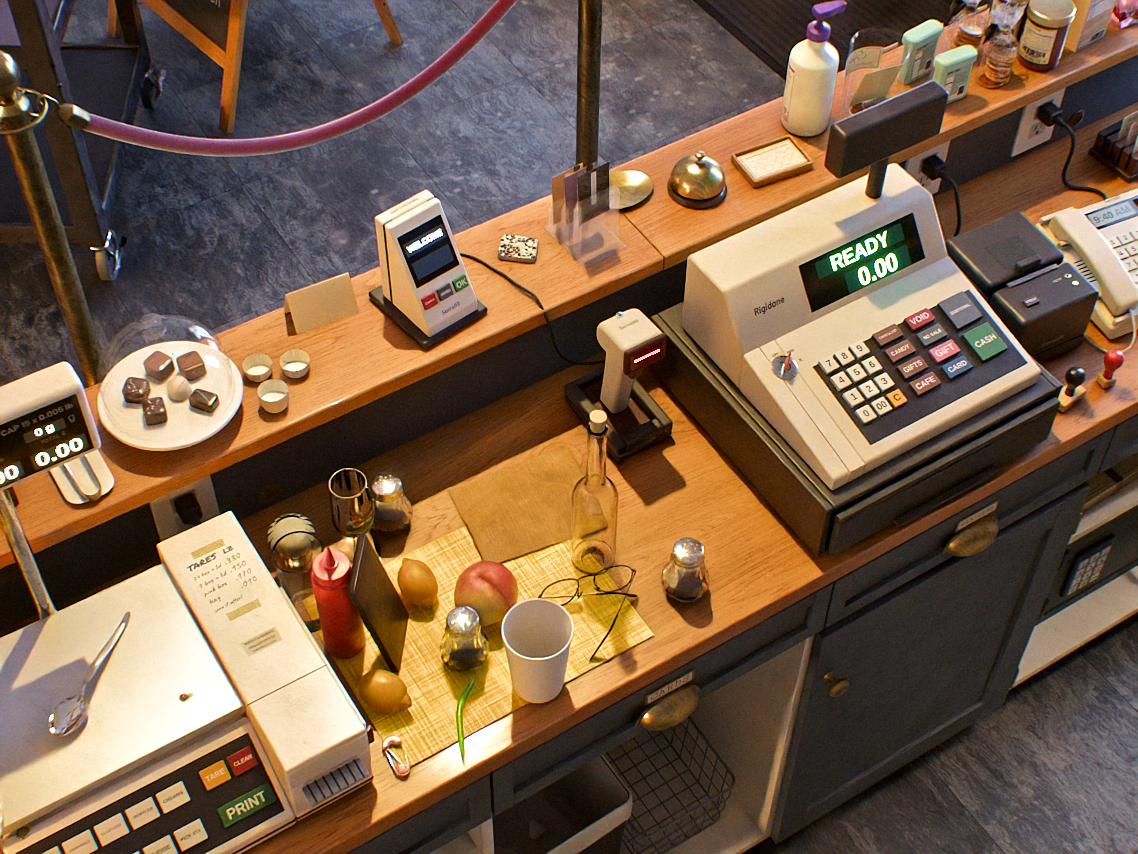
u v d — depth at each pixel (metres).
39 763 1.861
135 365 2.116
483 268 2.285
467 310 2.202
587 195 2.236
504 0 3.292
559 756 2.117
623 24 4.465
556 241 2.321
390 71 4.328
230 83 4.070
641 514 2.235
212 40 4.080
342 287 2.203
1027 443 2.275
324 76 4.312
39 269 3.842
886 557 2.250
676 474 2.280
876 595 2.320
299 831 1.931
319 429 2.188
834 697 2.494
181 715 1.901
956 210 2.545
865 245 2.245
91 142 3.838
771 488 2.214
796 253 2.206
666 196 2.383
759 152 2.430
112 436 2.085
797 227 2.239
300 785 1.878
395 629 2.066
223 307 3.766
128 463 2.057
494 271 2.278
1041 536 2.544
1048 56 2.547
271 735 1.868
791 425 2.146
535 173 4.071
